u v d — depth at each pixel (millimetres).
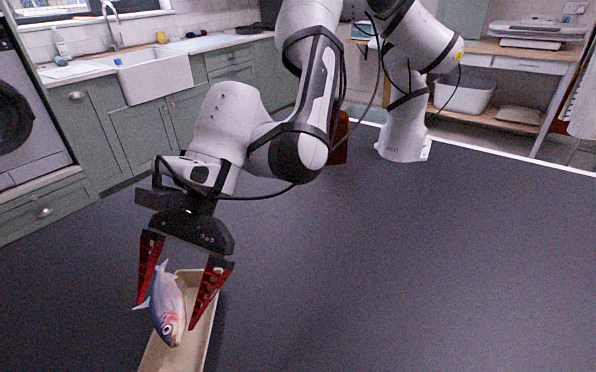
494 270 648
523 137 3078
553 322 551
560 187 881
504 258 674
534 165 981
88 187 2170
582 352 507
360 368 497
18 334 563
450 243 716
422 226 766
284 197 882
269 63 3293
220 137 456
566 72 2303
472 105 2852
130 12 2760
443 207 824
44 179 1969
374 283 631
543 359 500
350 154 1077
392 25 740
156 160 400
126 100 2263
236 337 546
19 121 1786
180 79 2517
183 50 2534
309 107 464
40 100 1852
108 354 528
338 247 716
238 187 931
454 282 627
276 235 755
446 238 729
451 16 2827
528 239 718
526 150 2861
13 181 1880
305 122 455
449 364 498
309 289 624
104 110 2161
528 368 489
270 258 695
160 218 491
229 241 446
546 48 2366
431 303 589
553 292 601
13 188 1894
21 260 713
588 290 602
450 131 3241
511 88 2992
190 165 405
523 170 959
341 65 530
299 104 470
